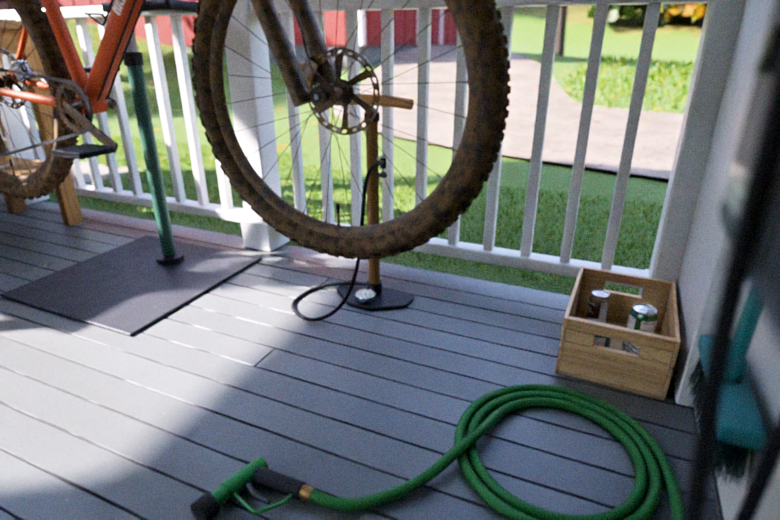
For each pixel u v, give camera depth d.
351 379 1.240
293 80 0.973
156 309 1.539
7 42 1.918
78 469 0.975
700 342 0.908
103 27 1.981
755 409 0.725
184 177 3.097
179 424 1.092
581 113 1.397
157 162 1.735
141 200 2.233
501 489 0.909
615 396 1.179
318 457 1.006
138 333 1.433
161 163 3.412
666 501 0.908
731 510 0.830
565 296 1.644
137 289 1.664
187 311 1.551
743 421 0.702
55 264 1.877
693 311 1.131
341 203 2.598
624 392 1.194
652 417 1.113
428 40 1.501
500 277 1.785
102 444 1.037
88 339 1.405
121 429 1.077
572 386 1.214
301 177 1.872
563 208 2.523
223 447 1.031
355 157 1.735
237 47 1.721
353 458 1.004
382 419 1.108
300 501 0.910
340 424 1.094
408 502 0.908
